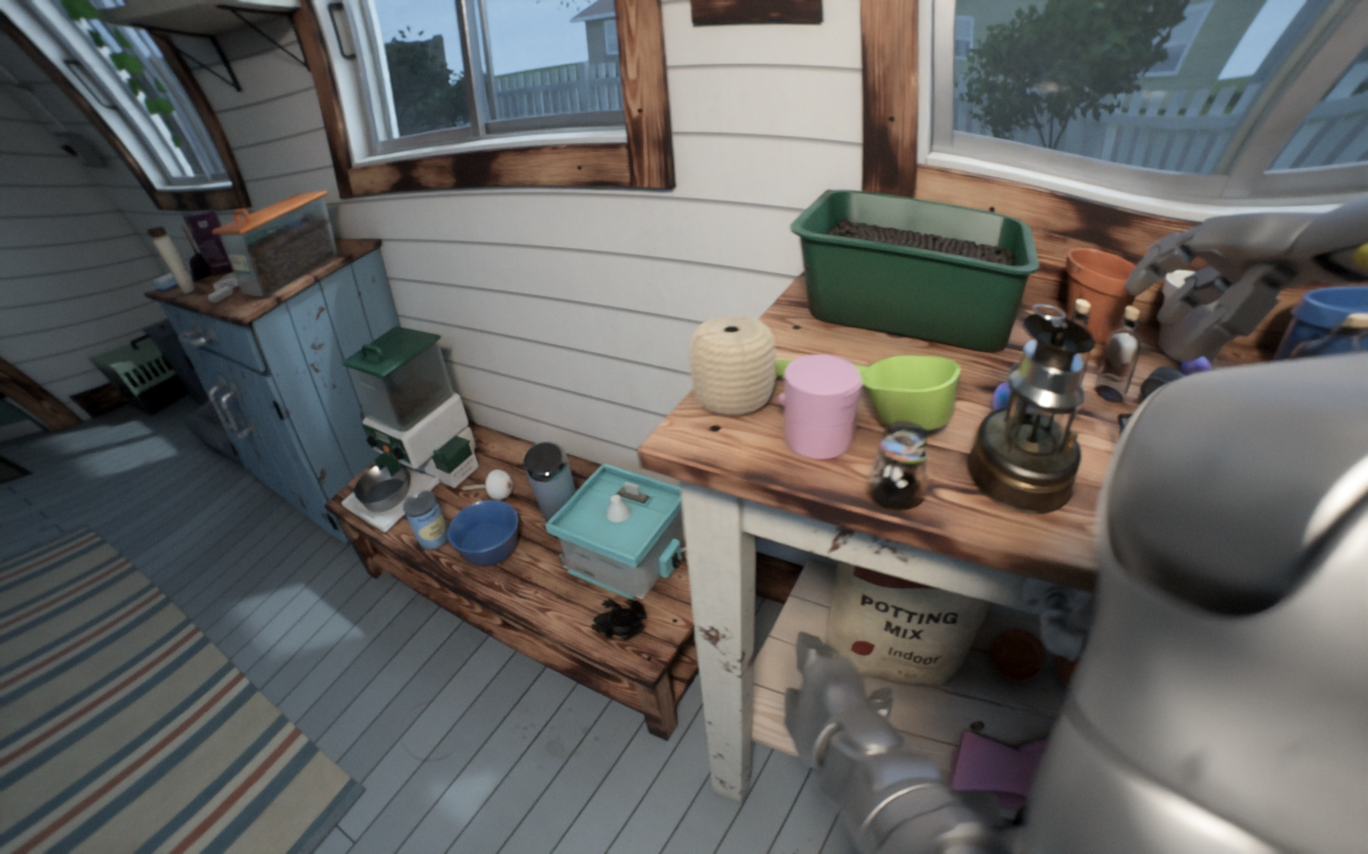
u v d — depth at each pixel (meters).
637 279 1.119
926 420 0.488
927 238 0.725
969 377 0.590
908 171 0.765
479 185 1.140
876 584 0.853
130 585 1.499
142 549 1.635
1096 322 0.620
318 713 1.174
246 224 1.110
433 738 1.149
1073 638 0.387
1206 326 0.400
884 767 0.293
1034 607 0.455
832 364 0.498
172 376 2.475
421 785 1.051
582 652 1.040
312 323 1.306
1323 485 0.092
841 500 0.463
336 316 1.369
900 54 0.669
